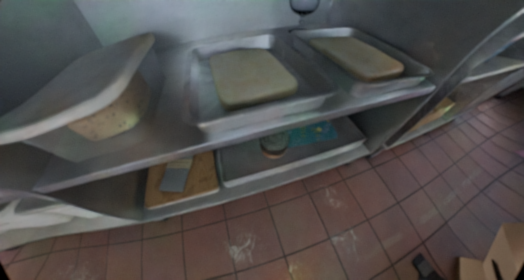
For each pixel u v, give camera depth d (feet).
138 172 1.628
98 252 1.578
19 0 0.633
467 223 1.518
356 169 2.253
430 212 1.713
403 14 1.001
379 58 1.015
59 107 0.439
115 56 0.701
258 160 1.713
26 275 1.336
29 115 0.431
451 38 0.750
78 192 0.840
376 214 1.824
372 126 1.716
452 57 0.780
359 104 0.831
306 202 2.003
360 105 0.830
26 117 0.424
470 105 1.907
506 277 0.772
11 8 0.599
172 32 1.540
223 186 1.681
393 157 2.332
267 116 0.748
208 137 0.728
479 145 2.299
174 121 0.813
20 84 0.586
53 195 0.651
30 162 0.574
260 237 1.767
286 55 1.149
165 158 0.696
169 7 1.338
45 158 0.656
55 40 0.794
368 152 1.853
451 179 1.957
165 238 1.768
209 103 0.888
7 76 0.546
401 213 1.779
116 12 1.179
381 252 1.530
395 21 1.092
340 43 1.179
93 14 1.096
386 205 1.875
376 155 2.382
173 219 1.921
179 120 0.815
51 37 0.767
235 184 1.625
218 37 1.684
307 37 1.382
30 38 0.652
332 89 0.717
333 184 2.139
